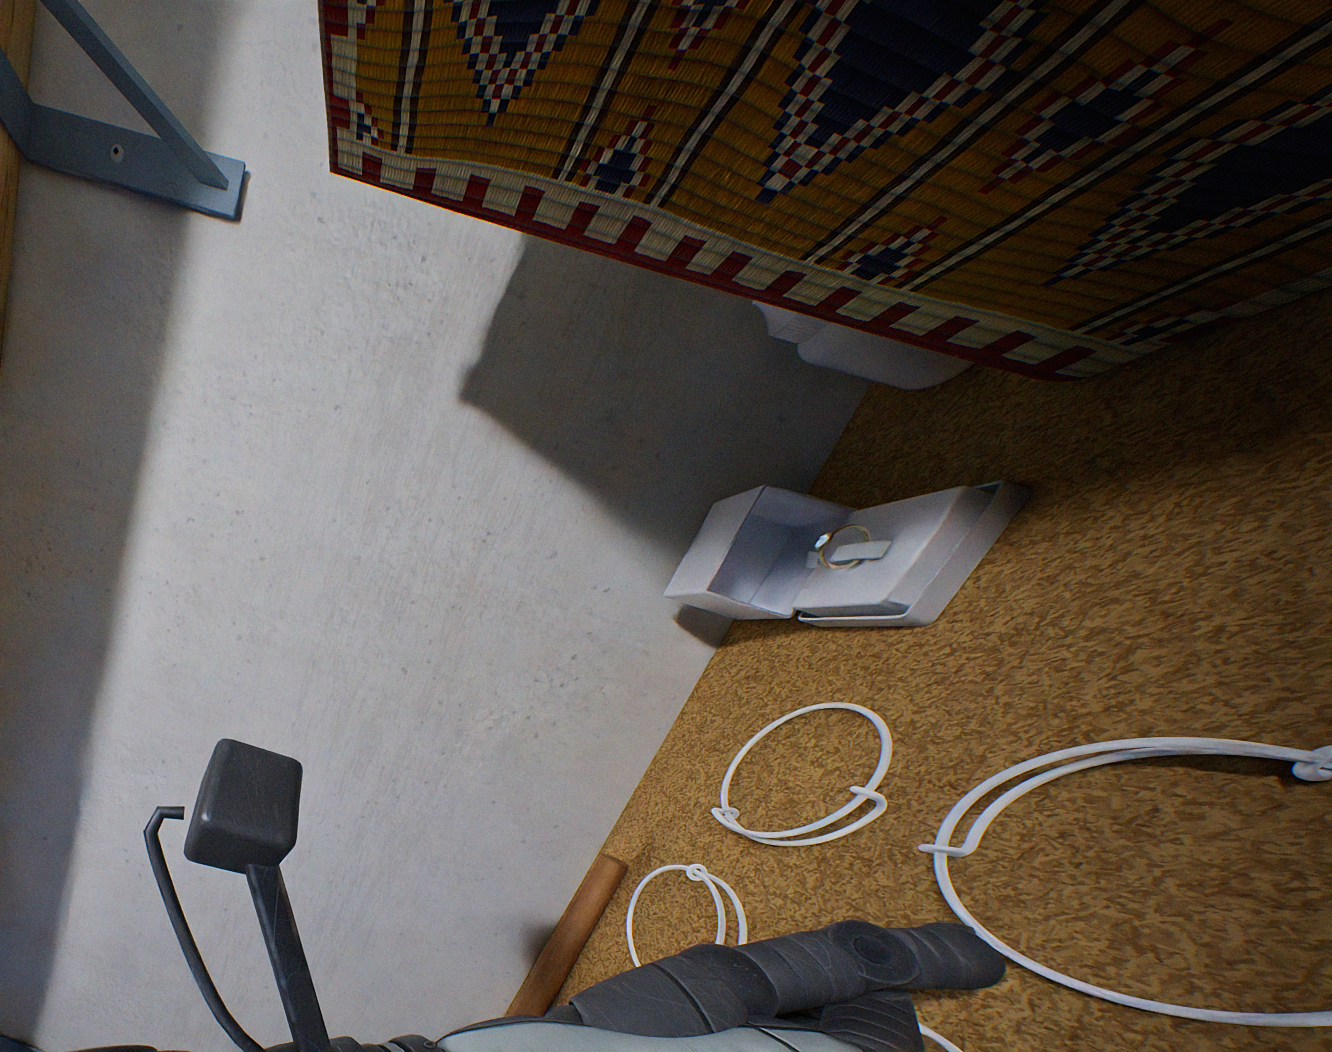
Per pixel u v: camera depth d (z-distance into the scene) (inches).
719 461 9.76
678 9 4.19
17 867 14.94
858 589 7.25
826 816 7.29
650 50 4.49
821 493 9.28
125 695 12.89
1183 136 3.81
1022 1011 4.90
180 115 9.43
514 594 10.94
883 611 7.12
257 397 10.57
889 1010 4.72
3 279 10.27
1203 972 4.05
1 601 12.65
